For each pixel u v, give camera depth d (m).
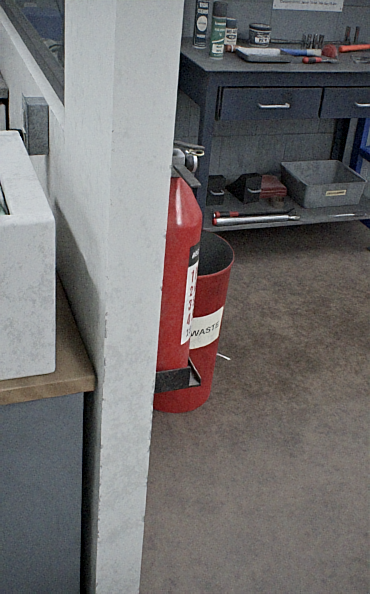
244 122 3.593
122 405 1.215
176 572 1.808
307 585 1.812
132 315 1.135
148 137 1.003
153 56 0.952
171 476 2.096
